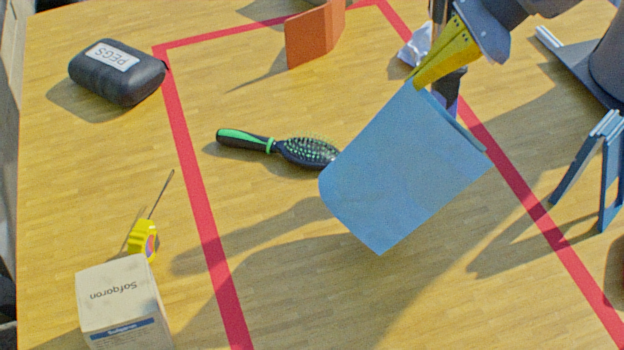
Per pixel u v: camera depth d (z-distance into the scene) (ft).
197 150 3.731
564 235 3.120
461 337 2.770
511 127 3.703
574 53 4.045
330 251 3.158
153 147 3.776
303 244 3.199
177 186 3.536
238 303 2.976
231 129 3.682
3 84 5.017
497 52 2.251
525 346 2.709
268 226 3.295
